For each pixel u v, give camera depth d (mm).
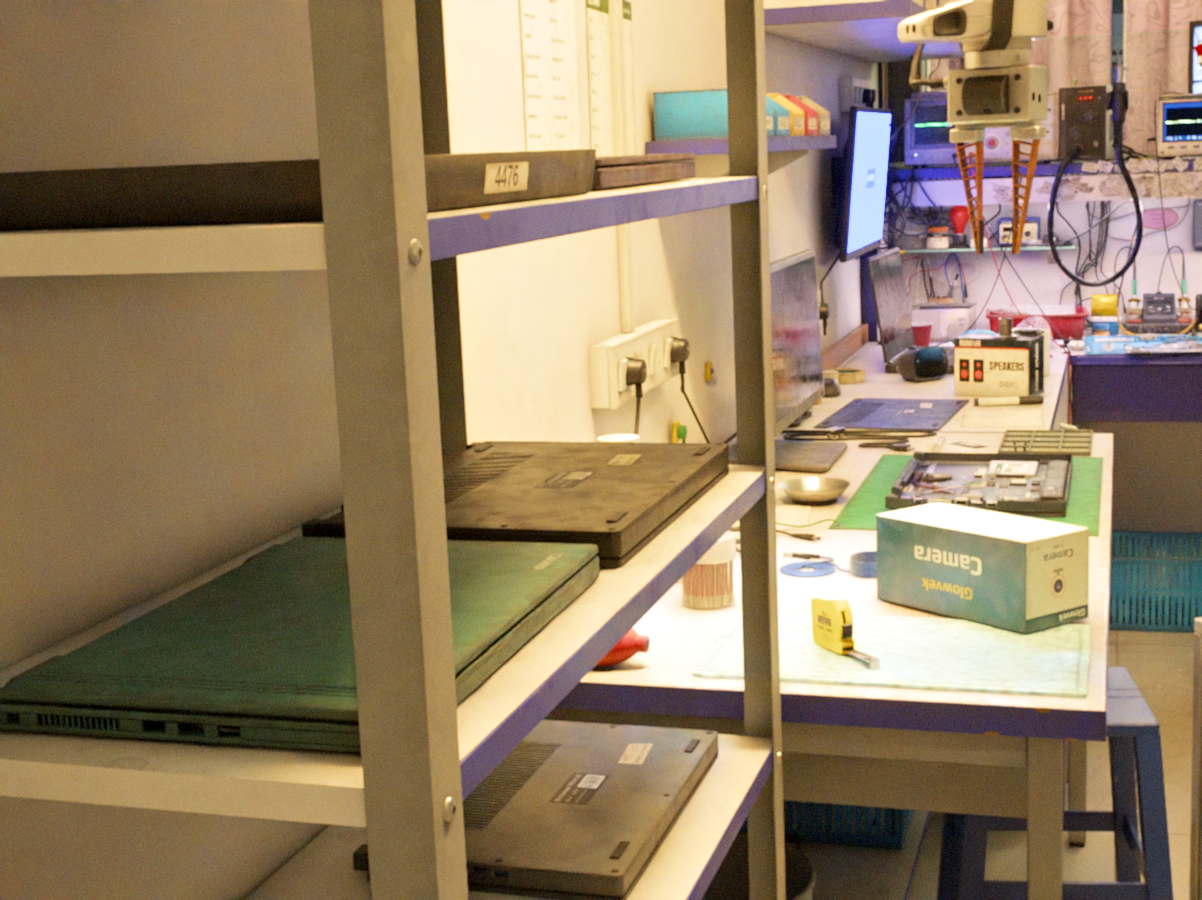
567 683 989
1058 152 4210
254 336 1321
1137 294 4508
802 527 2312
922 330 4169
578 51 2100
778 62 3323
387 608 778
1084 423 4610
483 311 1796
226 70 1275
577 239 2105
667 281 2526
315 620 1007
